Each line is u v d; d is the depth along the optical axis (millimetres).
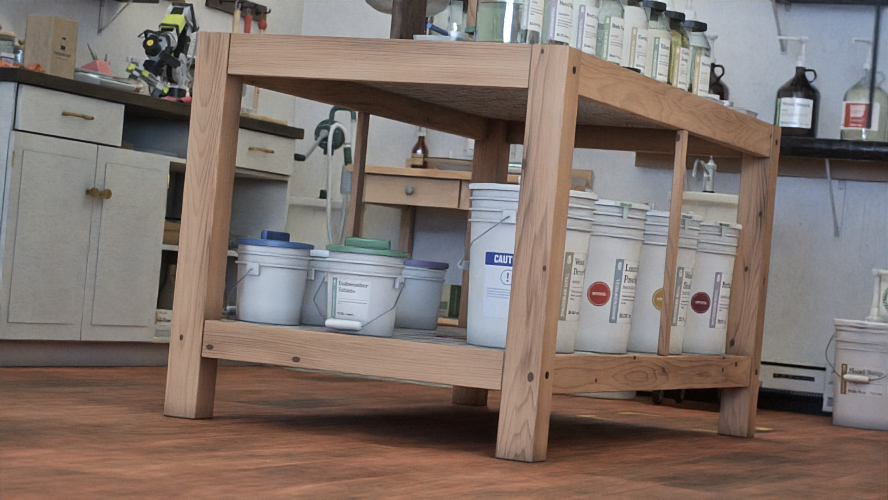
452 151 8585
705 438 5975
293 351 4885
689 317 5917
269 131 7608
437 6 5585
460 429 5459
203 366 5004
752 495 4322
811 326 7930
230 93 5020
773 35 8046
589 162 8334
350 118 8788
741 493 4345
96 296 6691
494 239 4850
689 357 5615
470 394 6531
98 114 6631
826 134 7942
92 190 6580
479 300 4881
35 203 6354
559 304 4700
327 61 4884
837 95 7931
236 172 7504
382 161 8716
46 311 6449
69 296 6555
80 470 3643
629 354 5295
